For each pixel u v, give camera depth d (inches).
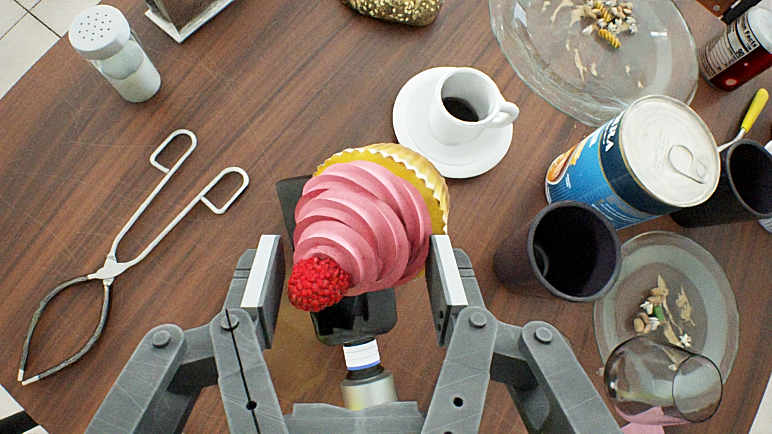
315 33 15.64
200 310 12.61
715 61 16.52
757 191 13.29
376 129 14.88
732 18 22.01
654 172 10.78
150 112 14.08
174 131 13.79
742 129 16.57
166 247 12.97
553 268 13.70
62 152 13.34
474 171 14.27
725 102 17.35
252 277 5.21
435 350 13.11
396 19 15.69
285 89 14.88
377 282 6.34
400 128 14.38
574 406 3.87
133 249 12.83
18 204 12.70
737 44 15.25
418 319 13.30
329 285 5.41
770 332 14.66
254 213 13.59
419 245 6.15
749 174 13.53
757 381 14.05
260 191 13.80
